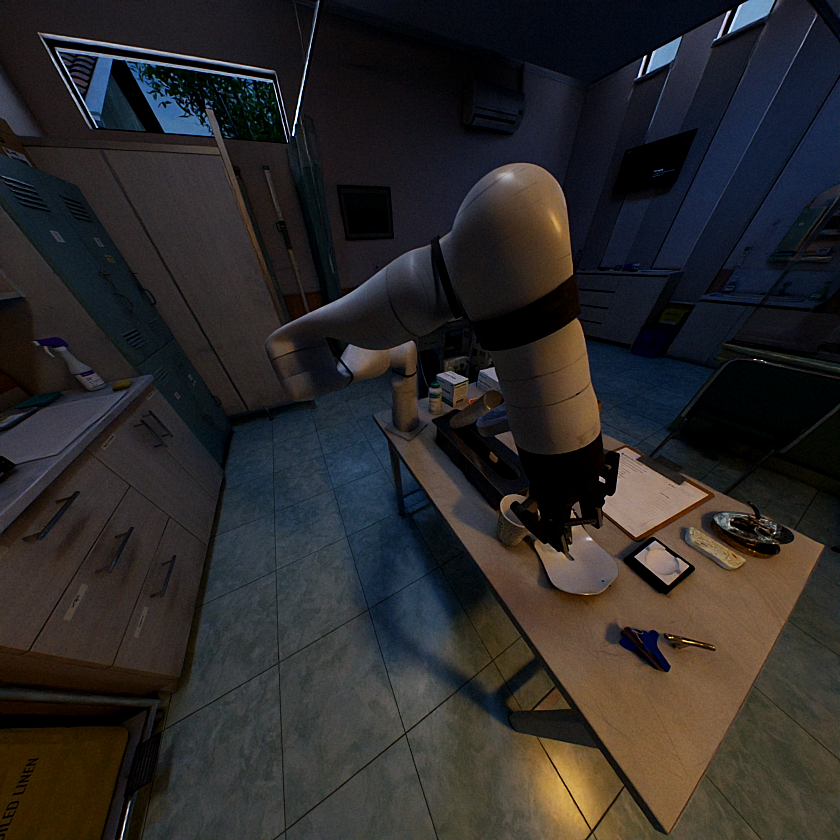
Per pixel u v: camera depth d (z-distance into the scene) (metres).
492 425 0.260
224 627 1.026
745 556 0.475
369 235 3.003
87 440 0.780
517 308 0.148
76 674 0.600
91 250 1.161
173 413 1.335
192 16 1.734
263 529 1.407
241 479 1.753
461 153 2.986
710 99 2.421
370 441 2.035
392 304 0.196
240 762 0.734
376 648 0.946
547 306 0.141
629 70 2.849
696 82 2.472
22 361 1.021
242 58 1.929
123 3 1.592
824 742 0.688
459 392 0.985
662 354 3.214
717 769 0.670
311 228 2.420
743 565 0.462
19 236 0.860
